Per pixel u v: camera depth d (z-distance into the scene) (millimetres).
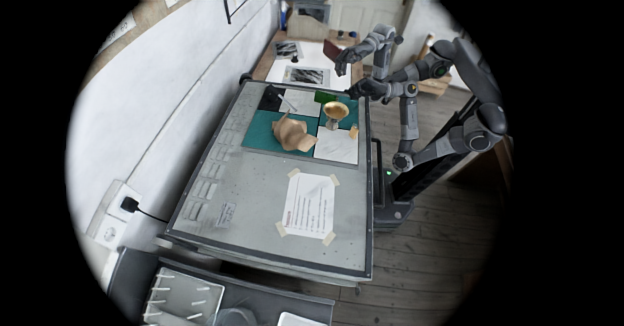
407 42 2312
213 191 628
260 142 734
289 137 703
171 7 502
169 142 665
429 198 1715
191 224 570
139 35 430
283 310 559
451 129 643
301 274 623
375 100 949
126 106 466
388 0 2066
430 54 776
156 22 469
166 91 601
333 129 763
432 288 1314
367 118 808
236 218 582
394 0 2045
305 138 672
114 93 421
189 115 750
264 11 1295
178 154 727
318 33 1405
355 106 845
